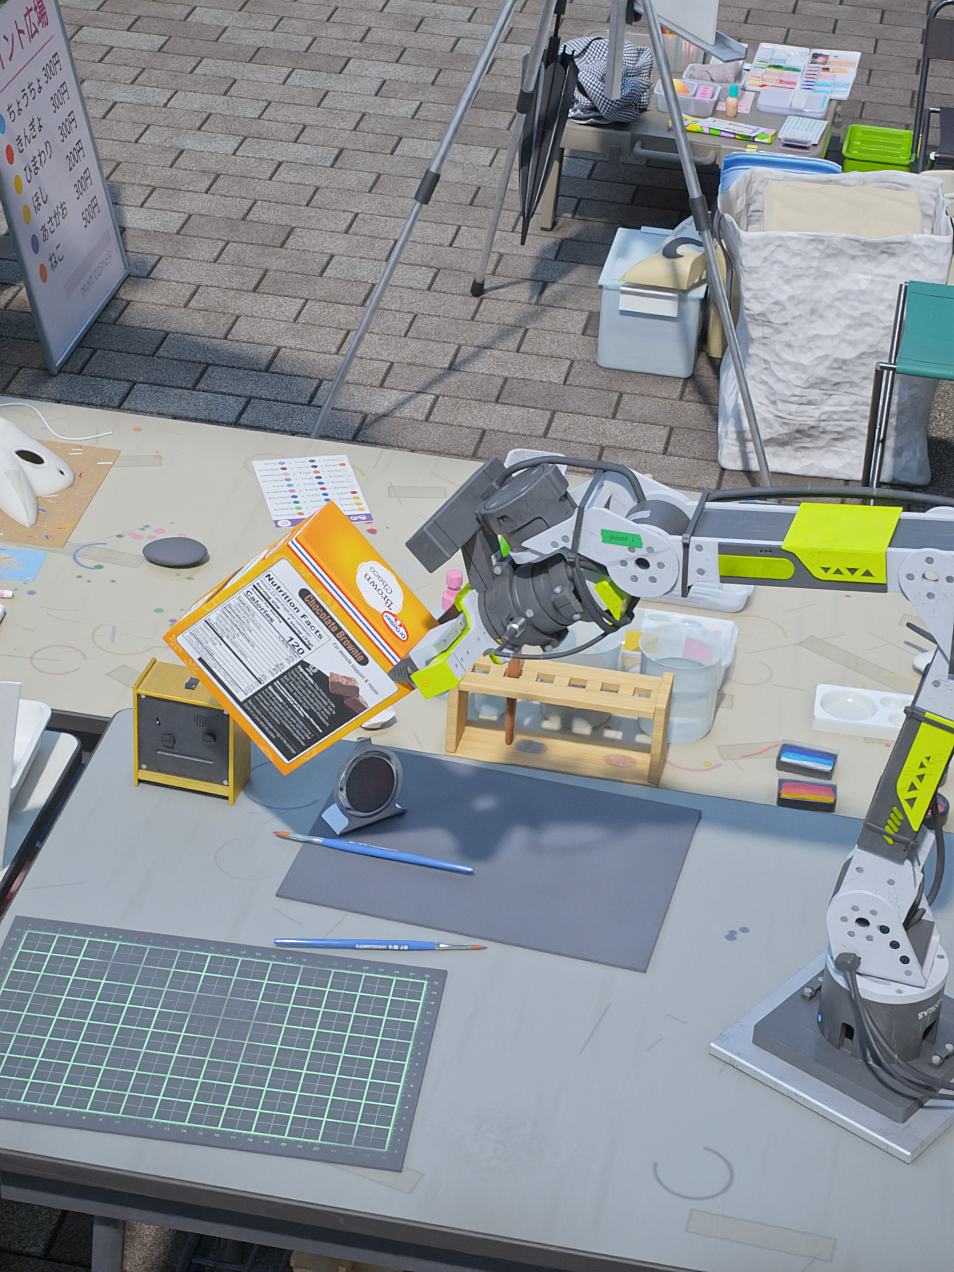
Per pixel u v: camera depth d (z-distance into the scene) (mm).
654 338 4886
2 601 2852
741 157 5058
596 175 5664
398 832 2478
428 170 4399
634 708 2584
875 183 4757
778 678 2804
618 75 4487
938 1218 2108
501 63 6165
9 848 2504
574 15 6445
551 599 2120
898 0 6643
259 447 3154
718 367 4963
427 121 5861
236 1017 2257
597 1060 2240
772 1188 2126
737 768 2667
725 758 2680
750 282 4453
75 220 4937
